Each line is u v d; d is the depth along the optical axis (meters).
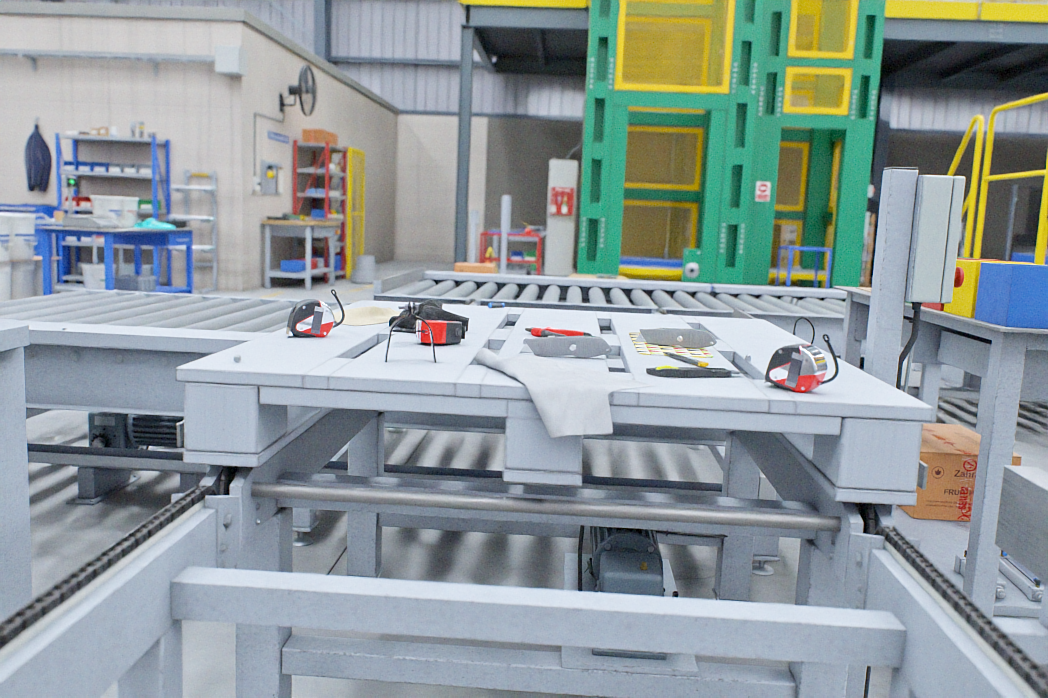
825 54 12.155
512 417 1.355
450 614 1.113
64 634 0.891
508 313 2.373
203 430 1.386
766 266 12.593
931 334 2.439
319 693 1.944
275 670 1.609
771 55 12.393
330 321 1.769
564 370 1.458
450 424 2.710
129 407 2.762
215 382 1.375
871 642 1.086
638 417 1.345
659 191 14.012
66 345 2.694
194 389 1.378
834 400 1.337
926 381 4.717
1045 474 1.219
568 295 5.493
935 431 2.843
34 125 10.943
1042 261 6.877
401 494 1.426
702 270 12.080
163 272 11.170
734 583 2.365
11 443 1.955
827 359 1.767
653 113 13.852
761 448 1.997
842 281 12.561
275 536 1.574
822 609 1.128
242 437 1.384
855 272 12.533
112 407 2.765
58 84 10.918
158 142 10.720
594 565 1.748
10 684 0.806
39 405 2.750
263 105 11.566
